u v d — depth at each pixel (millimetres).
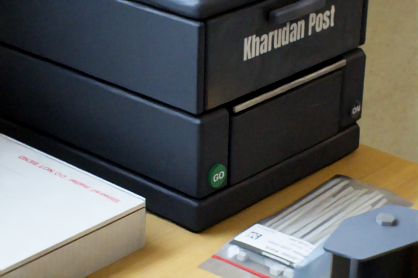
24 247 648
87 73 750
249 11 703
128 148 743
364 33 805
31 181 719
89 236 672
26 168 735
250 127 732
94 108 754
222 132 712
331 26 773
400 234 613
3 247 647
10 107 812
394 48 1391
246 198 751
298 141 777
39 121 795
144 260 698
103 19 723
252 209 759
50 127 789
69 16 744
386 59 1385
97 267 685
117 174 758
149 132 726
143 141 732
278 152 763
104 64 735
